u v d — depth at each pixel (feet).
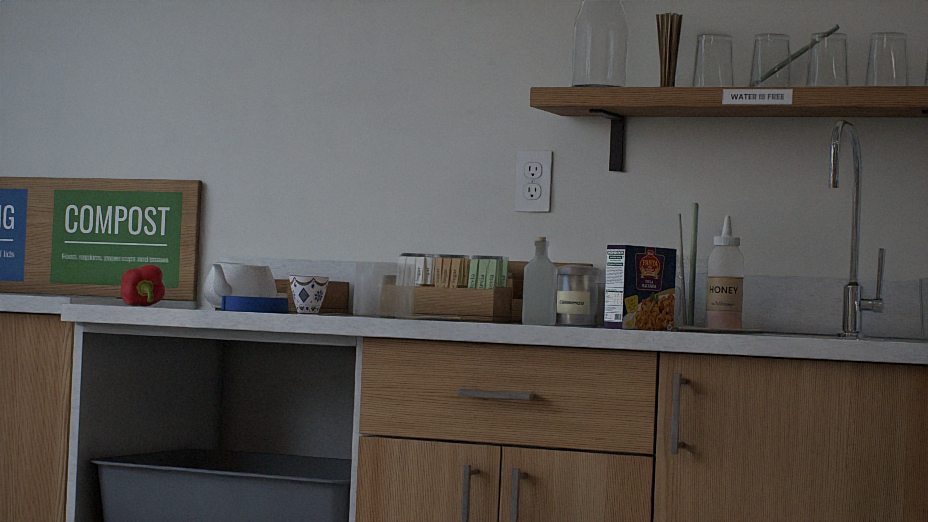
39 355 11.712
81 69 13.346
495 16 12.221
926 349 9.372
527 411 10.190
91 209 13.203
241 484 10.958
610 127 11.914
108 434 11.576
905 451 9.458
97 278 13.166
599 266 11.910
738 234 11.594
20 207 13.416
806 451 9.637
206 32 12.990
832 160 10.407
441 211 12.313
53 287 13.296
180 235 12.940
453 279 11.252
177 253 12.942
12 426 11.767
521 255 12.102
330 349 12.529
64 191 13.288
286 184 12.729
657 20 11.556
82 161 13.317
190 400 12.437
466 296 11.103
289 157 12.727
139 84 13.170
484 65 12.238
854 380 9.561
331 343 10.699
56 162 13.395
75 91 13.357
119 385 11.670
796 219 11.467
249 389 12.738
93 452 11.435
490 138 12.206
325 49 12.657
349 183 12.559
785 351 9.627
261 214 12.790
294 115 12.724
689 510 9.848
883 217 11.278
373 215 12.488
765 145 11.551
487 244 12.189
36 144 13.461
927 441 9.420
